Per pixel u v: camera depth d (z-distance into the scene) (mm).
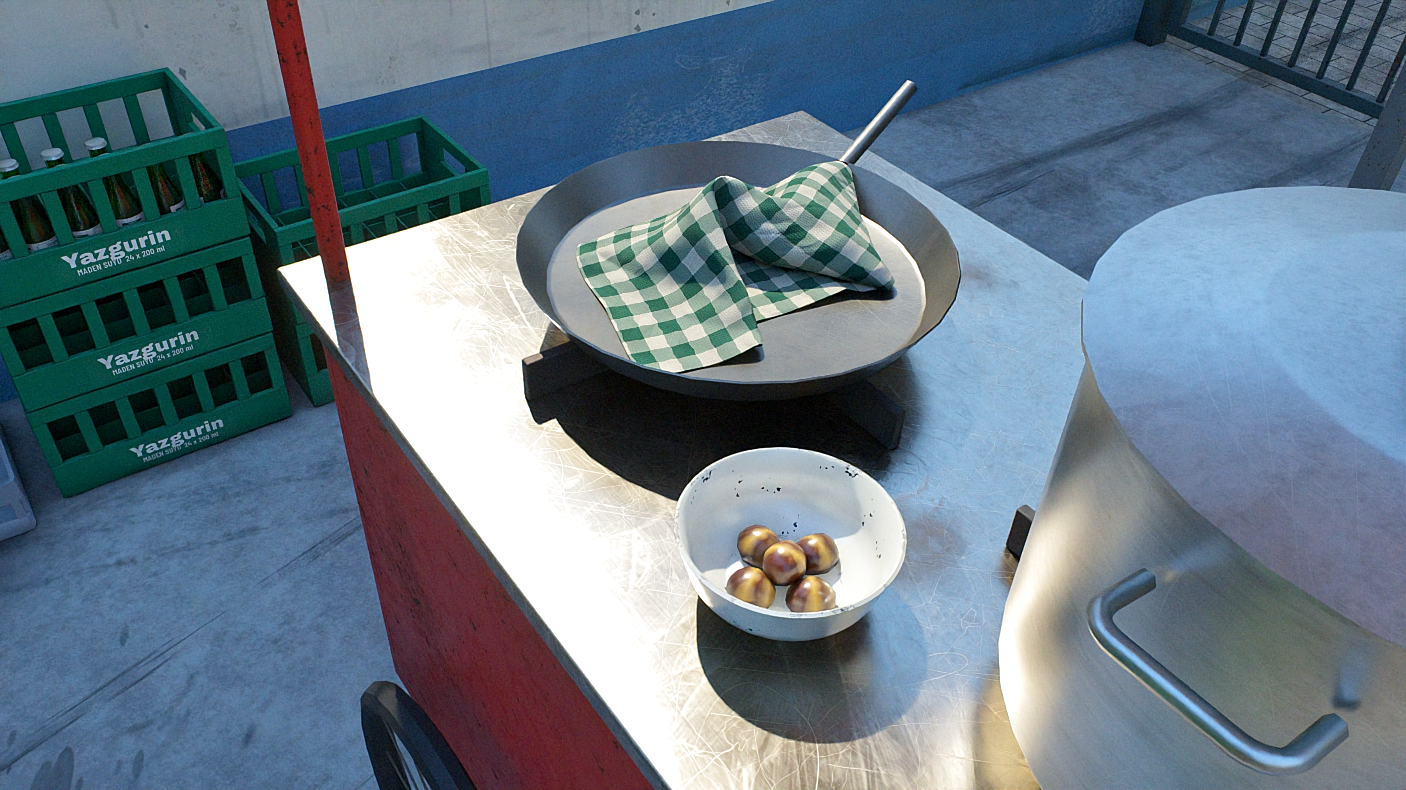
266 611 1751
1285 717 410
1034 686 552
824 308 878
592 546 730
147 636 1706
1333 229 528
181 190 1754
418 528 954
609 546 730
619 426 821
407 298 934
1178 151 3072
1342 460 404
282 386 2053
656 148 1007
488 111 2381
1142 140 3115
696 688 648
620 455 797
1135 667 398
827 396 852
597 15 2413
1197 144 3109
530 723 874
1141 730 474
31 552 1825
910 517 761
